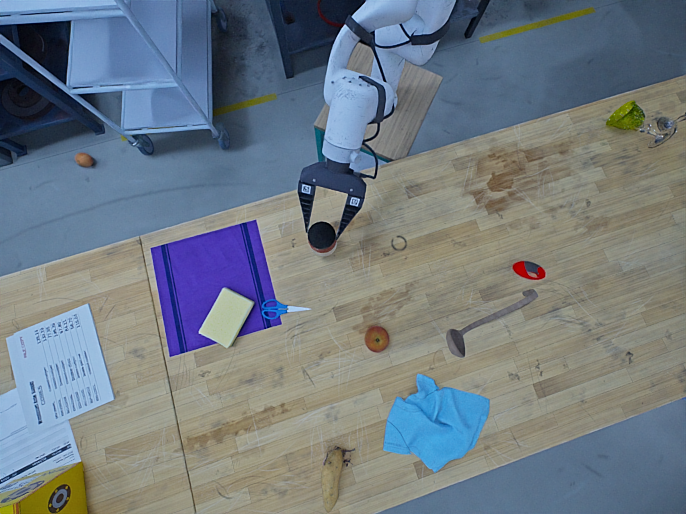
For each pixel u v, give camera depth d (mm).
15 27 1317
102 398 720
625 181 843
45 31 1655
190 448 707
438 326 765
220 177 1679
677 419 1474
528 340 761
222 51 1828
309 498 691
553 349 758
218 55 1823
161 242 797
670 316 776
